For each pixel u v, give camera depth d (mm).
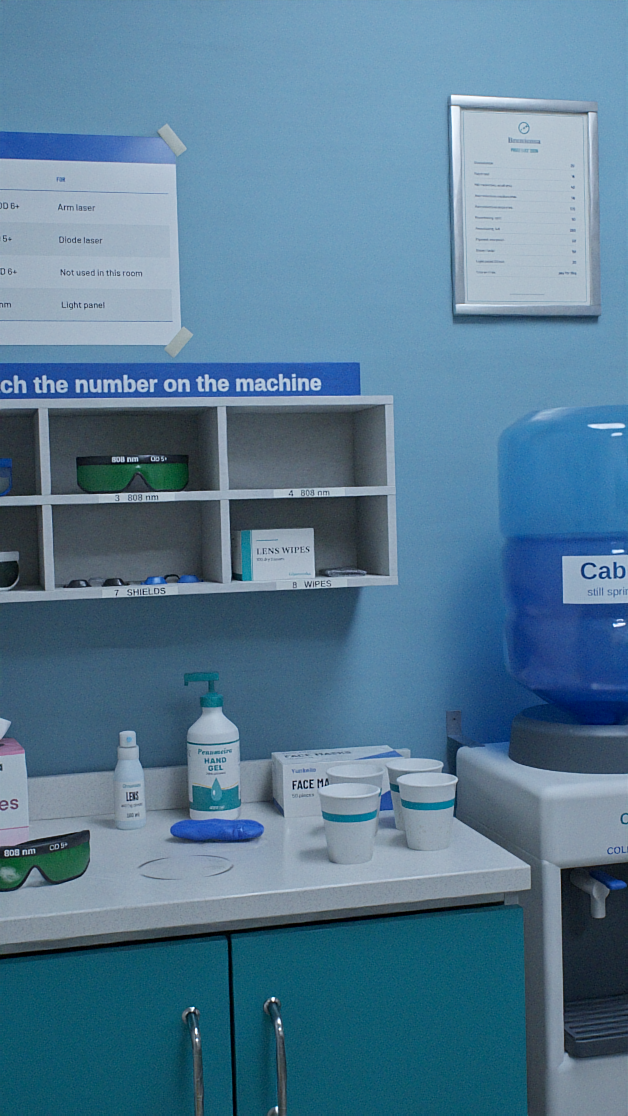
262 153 1962
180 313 1941
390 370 2021
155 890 1530
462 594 2063
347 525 2005
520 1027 1607
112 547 1922
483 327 2055
